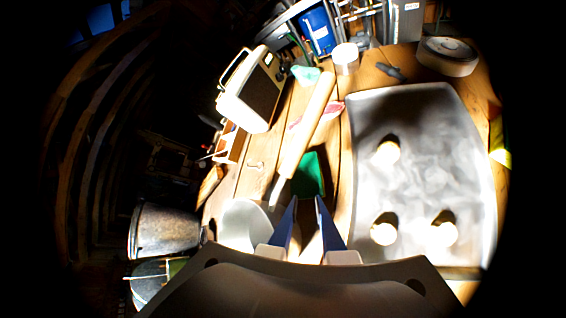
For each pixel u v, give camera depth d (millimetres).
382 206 106
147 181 2642
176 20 811
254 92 224
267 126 278
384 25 374
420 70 86
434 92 70
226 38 1260
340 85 203
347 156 161
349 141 165
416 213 75
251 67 209
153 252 277
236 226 212
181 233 393
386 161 113
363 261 95
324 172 179
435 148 71
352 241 115
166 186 3135
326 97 98
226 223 195
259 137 329
